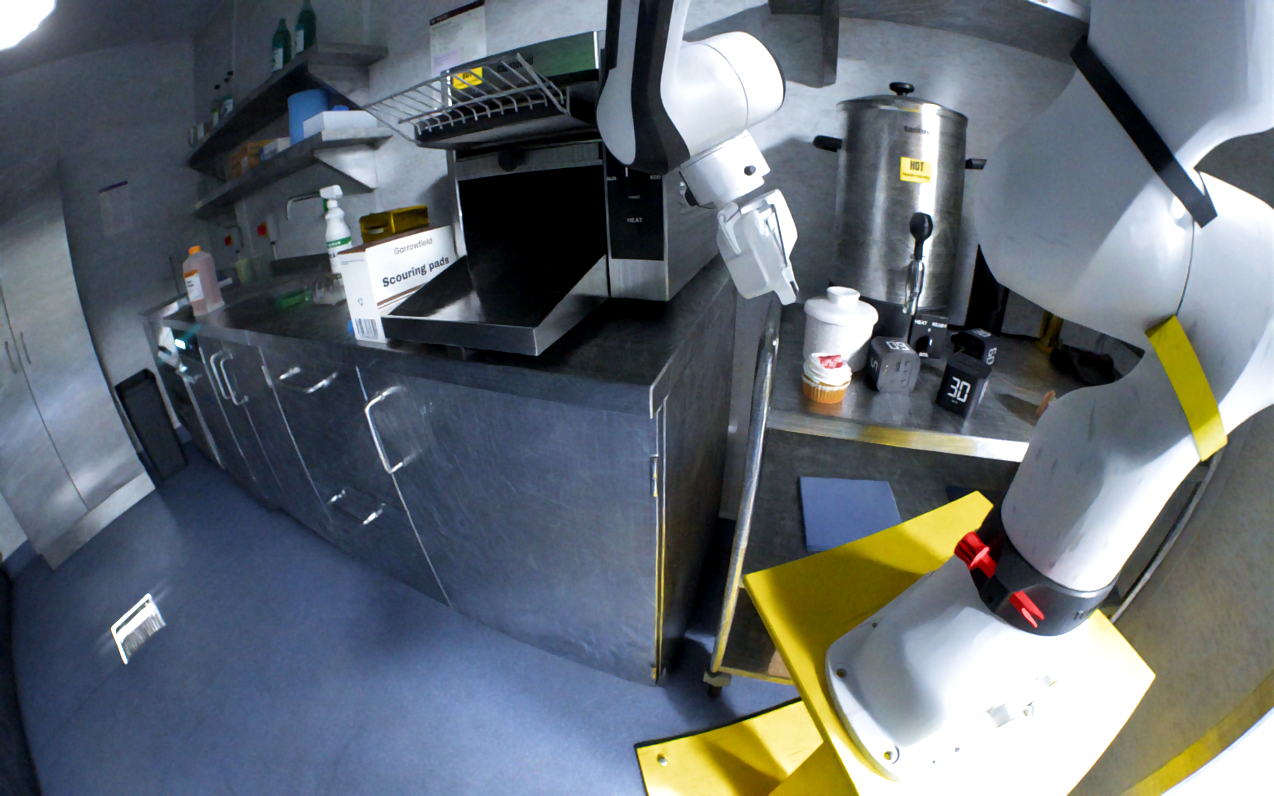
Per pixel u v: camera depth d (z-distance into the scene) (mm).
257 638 951
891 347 535
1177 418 100
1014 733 173
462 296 650
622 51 263
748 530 619
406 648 1030
